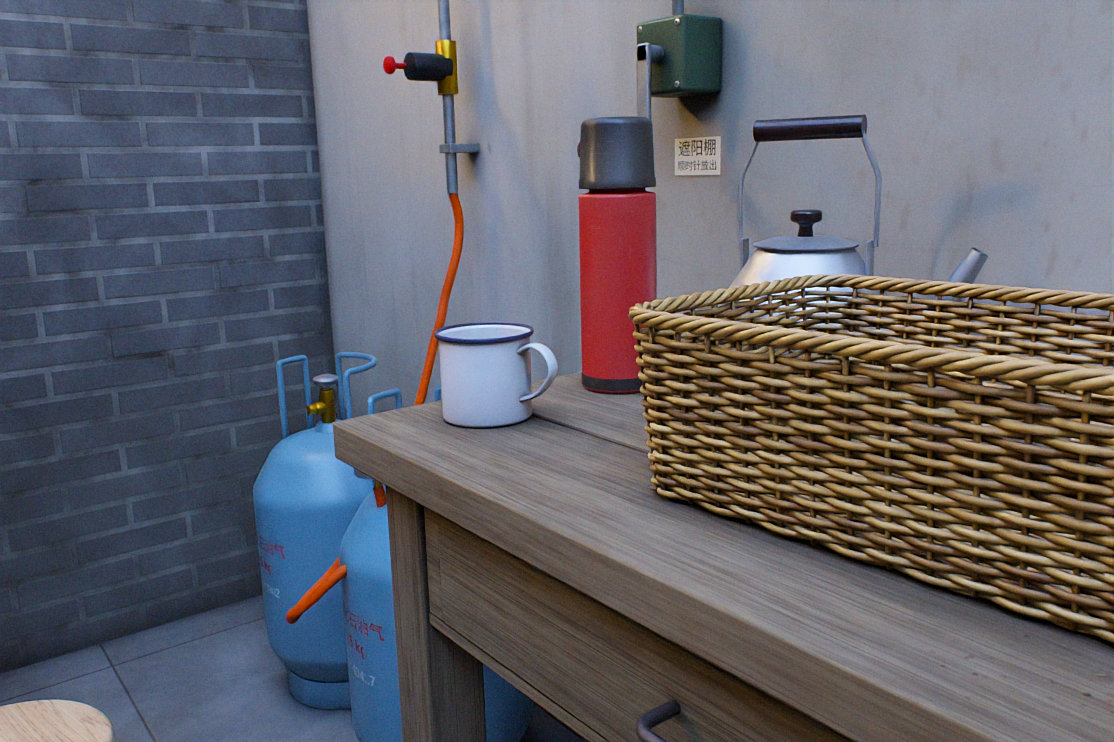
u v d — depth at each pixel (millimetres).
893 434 465
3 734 1116
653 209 872
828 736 455
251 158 2130
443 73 1598
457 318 1818
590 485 640
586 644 611
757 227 1184
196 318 2108
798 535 528
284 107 2159
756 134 944
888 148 1020
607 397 881
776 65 1123
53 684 1922
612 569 526
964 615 444
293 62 2156
